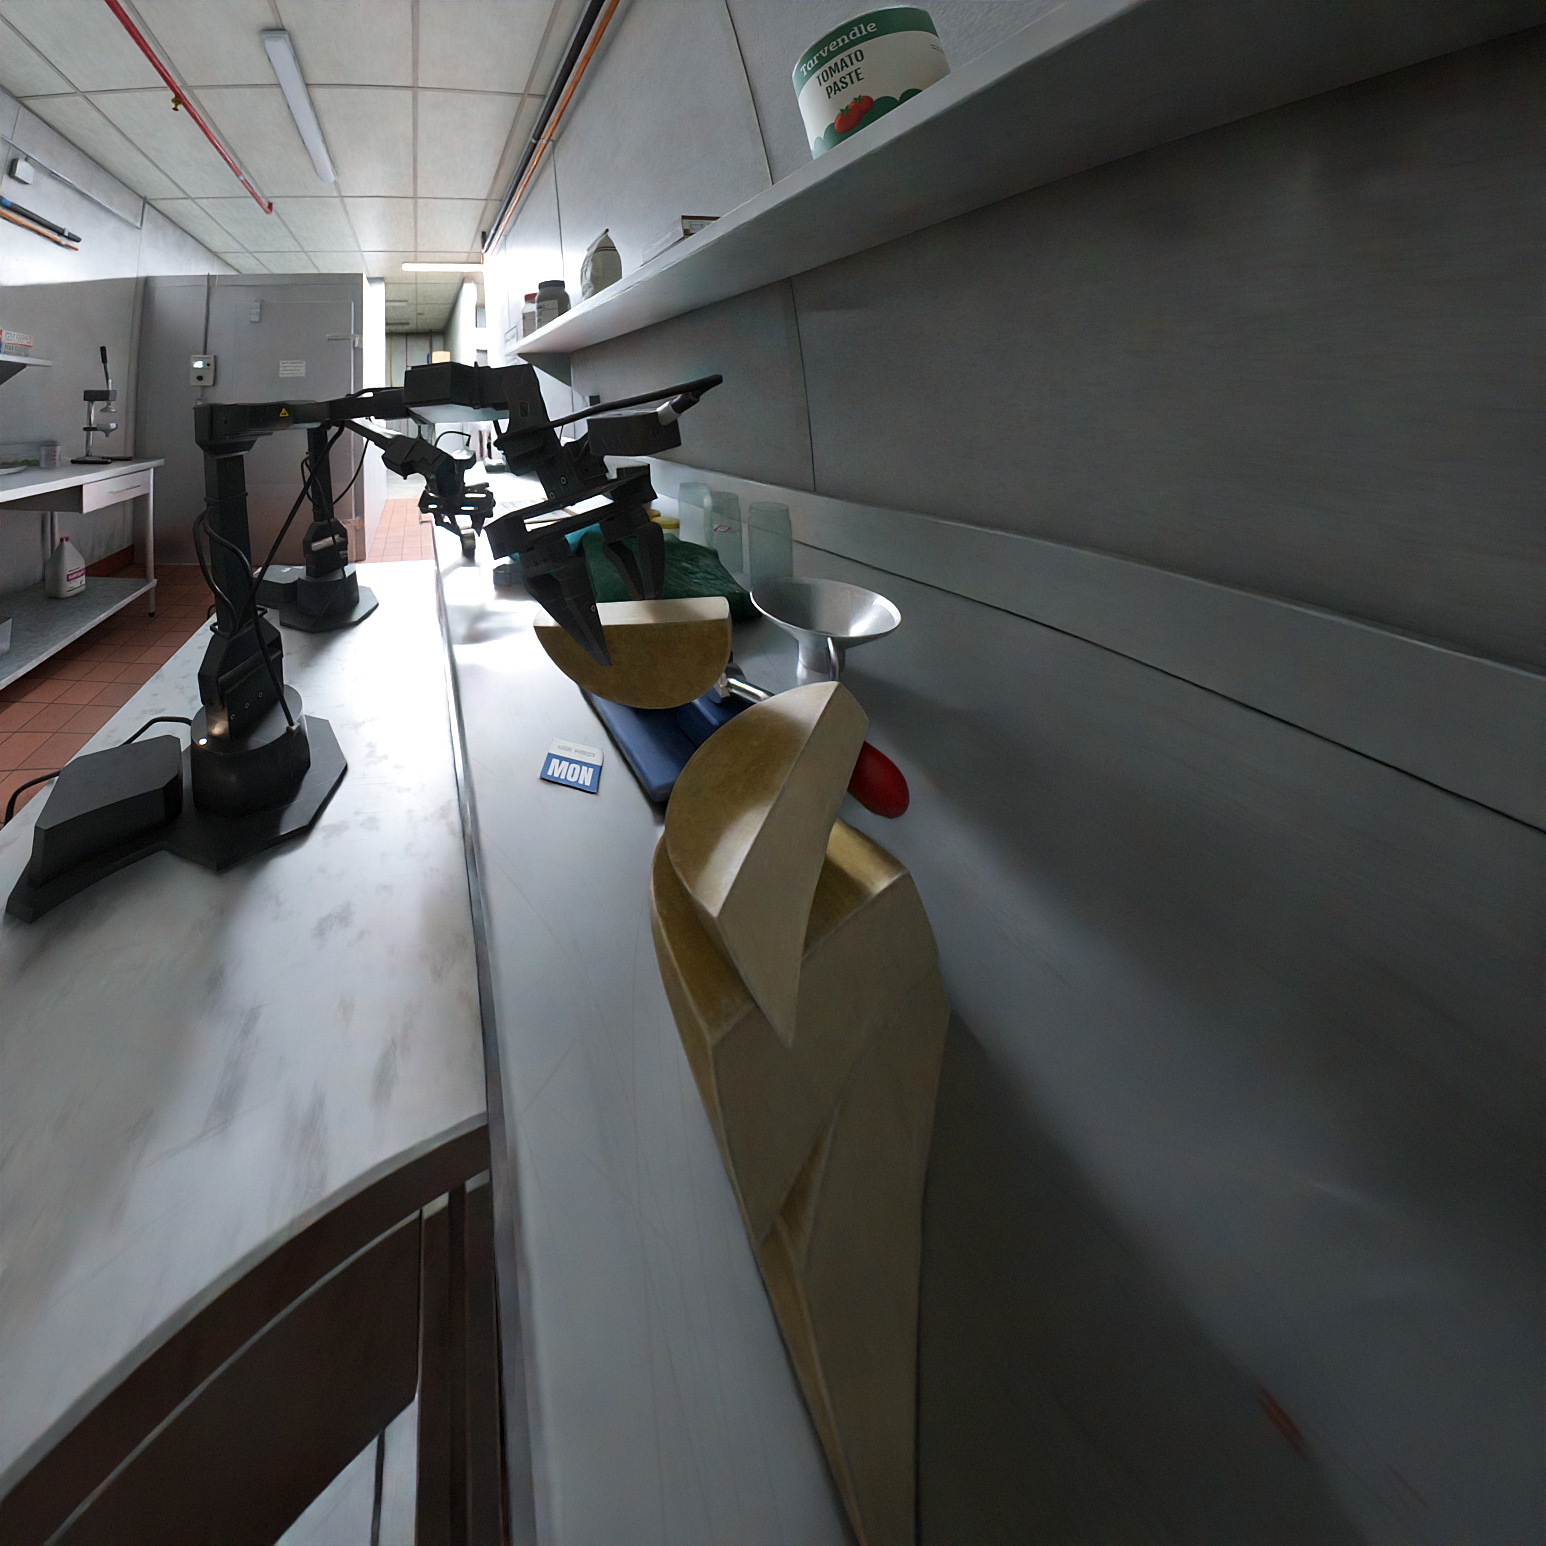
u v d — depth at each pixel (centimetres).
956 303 46.4
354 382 316.6
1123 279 32.0
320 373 306.5
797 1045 11.9
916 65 35.4
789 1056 11.7
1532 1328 13.8
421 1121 18.7
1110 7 19.1
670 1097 13.0
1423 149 25.1
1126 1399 11.7
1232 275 28.1
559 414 209.2
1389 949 18.8
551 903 18.1
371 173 289.9
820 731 16.6
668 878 15.4
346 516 293.7
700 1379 10.9
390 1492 36.5
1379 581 25.9
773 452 78.7
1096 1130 13.8
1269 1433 11.9
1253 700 27.8
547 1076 13.2
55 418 216.1
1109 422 32.8
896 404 54.7
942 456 47.9
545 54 188.1
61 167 217.9
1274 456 27.3
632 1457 10.5
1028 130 28.0
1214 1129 14.4
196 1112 19.4
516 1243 12.6
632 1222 11.7
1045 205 36.7
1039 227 37.3
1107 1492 11.1
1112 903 17.9
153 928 25.1
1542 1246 14.7
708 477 95.1
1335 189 26.2
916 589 46.2
